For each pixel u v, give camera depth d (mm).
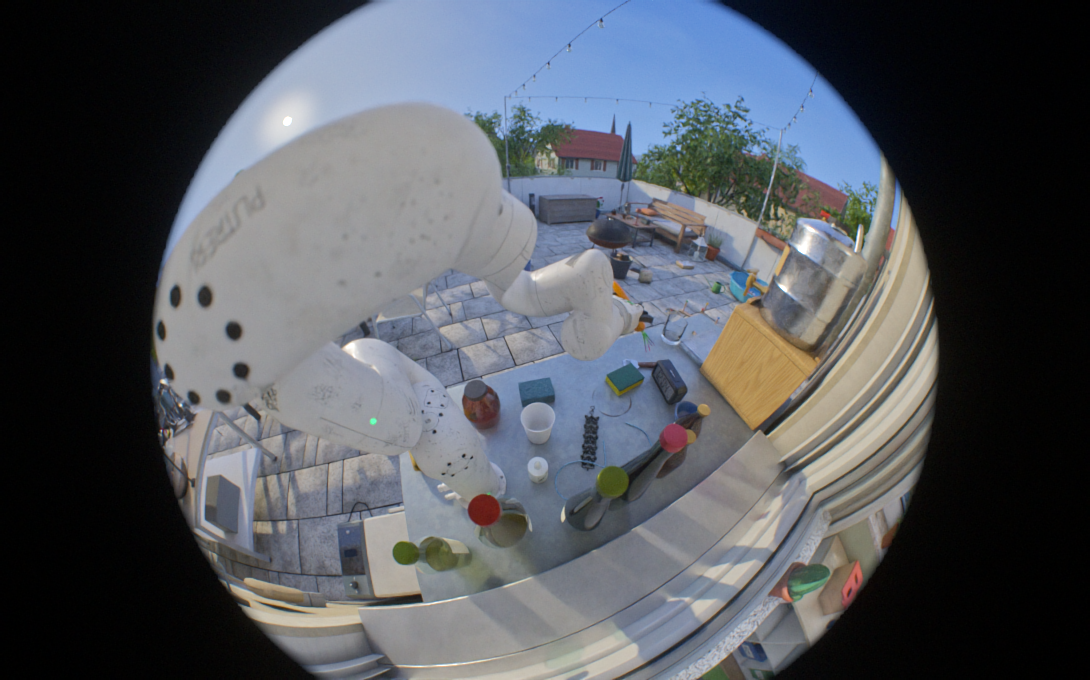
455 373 1876
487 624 267
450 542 326
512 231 176
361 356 228
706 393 690
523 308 339
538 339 2165
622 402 677
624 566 345
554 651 231
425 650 207
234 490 651
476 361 1971
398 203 67
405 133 56
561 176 4802
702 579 287
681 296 2782
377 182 58
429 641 224
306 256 53
